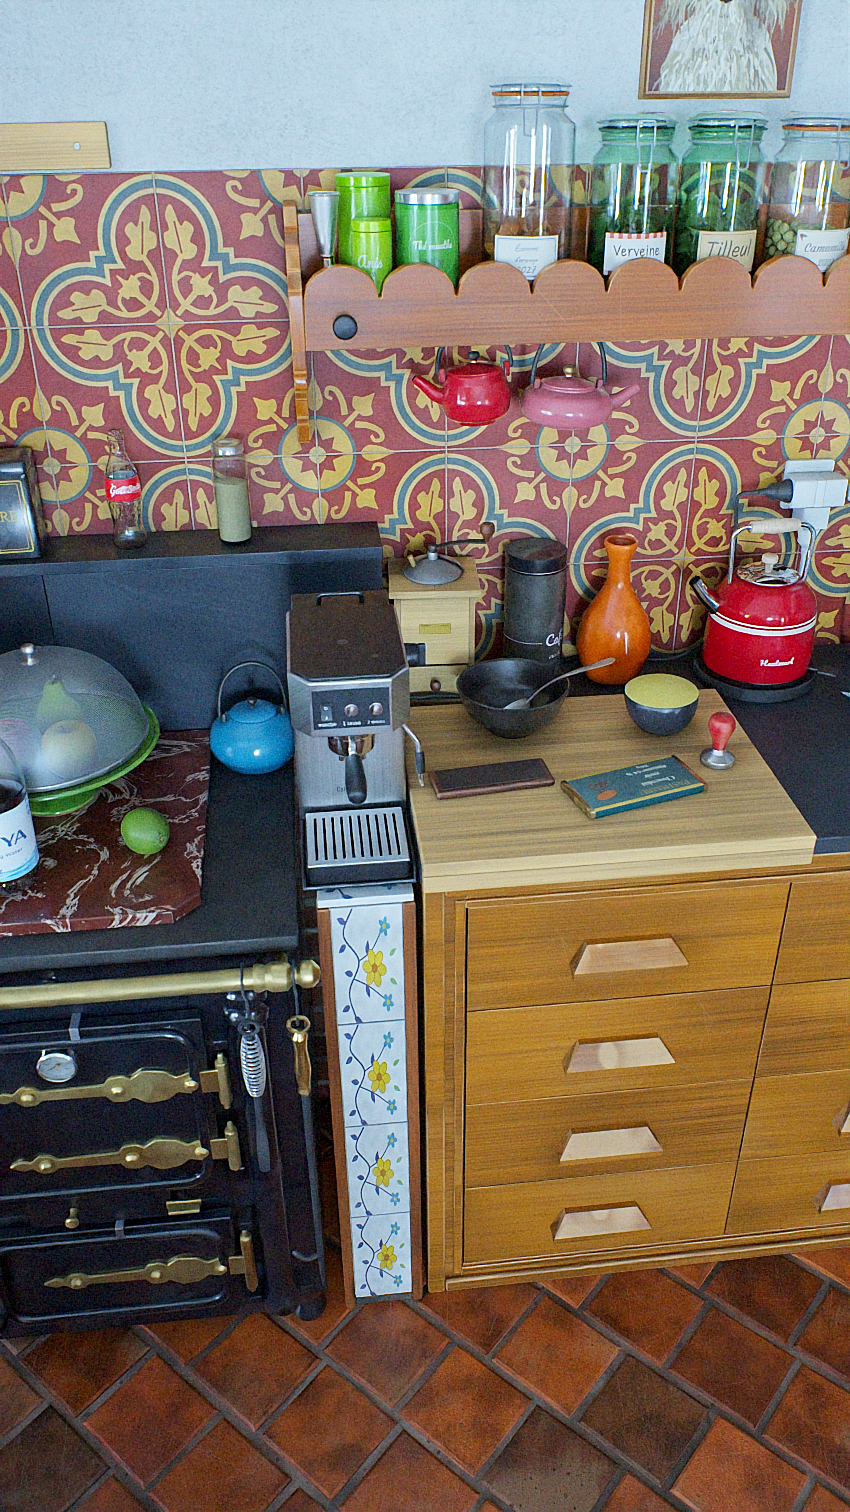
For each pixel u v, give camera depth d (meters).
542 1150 1.848
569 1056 1.734
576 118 1.614
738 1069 1.804
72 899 1.513
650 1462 1.744
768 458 1.888
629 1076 1.784
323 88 1.561
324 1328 1.933
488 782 1.628
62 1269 1.753
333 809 1.631
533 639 1.893
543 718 1.707
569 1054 1.736
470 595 1.787
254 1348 1.903
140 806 1.699
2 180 1.564
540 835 1.541
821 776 1.699
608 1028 1.726
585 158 1.641
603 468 1.865
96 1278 1.765
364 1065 1.682
